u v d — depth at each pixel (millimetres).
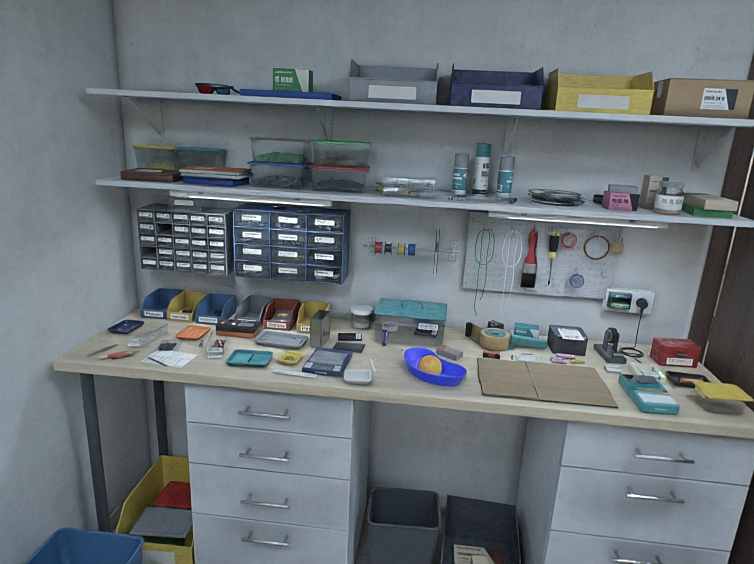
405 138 2015
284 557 1911
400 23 1907
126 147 2140
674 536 1719
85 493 2062
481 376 1773
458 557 2167
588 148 1956
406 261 2147
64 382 1890
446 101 1963
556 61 1887
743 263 1870
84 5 1843
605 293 2075
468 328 2098
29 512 1770
